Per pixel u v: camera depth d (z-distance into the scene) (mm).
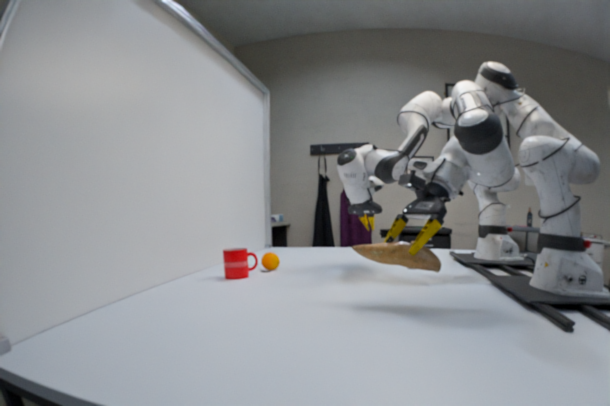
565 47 1947
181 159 1008
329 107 2582
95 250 672
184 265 1085
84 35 465
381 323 584
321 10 2020
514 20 1790
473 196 2558
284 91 2606
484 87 756
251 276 1048
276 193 2859
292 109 2639
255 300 752
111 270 734
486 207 1183
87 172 613
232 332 546
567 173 613
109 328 554
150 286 901
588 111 2109
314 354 459
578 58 1968
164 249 964
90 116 581
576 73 2027
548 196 658
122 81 654
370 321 596
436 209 623
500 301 710
